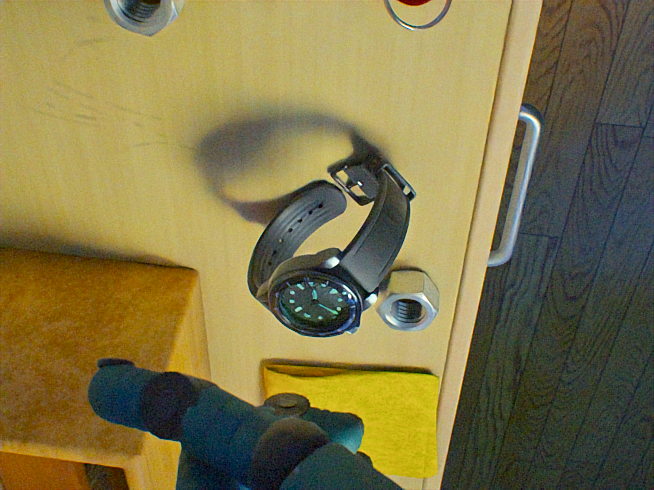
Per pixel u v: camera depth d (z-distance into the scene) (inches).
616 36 48.20
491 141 15.14
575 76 50.25
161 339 17.05
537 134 20.12
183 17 14.25
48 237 18.33
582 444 74.66
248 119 15.51
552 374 68.80
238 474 8.28
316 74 14.67
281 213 16.58
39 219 17.99
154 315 17.47
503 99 14.51
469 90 14.49
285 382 19.96
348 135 15.46
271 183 16.48
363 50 14.24
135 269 18.32
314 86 14.84
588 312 63.46
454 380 19.82
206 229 17.55
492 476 79.86
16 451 15.51
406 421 20.69
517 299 63.50
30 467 21.03
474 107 14.71
